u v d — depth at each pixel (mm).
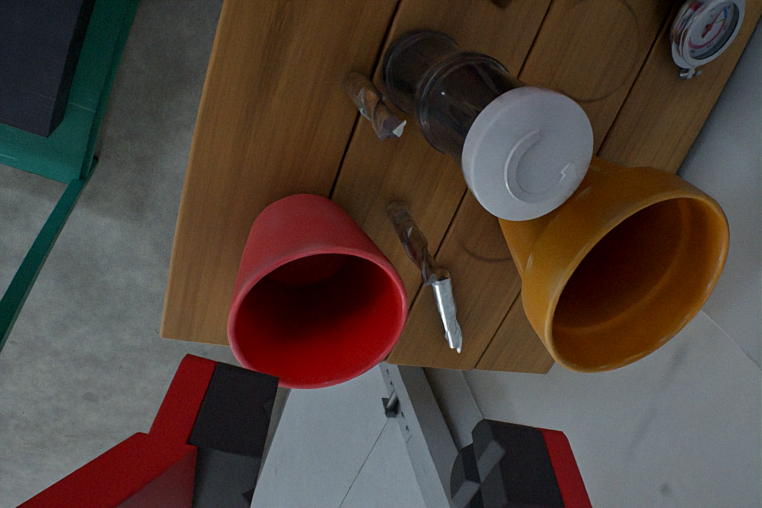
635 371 539
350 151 337
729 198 381
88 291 1338
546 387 669
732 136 384
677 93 372
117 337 1448
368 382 1099
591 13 319
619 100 363
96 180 1174
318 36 290
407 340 451
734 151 381
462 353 480
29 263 757
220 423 62
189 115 1149
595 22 323
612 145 386
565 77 342
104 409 1597
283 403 1740
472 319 456
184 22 1030
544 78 339
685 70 361
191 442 58
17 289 702
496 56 322
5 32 740
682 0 326
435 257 408
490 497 69
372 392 1071
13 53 763
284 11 277
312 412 1429
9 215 1158
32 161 968
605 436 559
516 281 443
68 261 1272
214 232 346
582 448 588
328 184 347
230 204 337
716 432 432
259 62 290
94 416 1604
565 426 622
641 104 370
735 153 380
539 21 315
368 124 329
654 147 397
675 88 369
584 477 575
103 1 842
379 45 302
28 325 1347
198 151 311
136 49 1034
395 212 353
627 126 379
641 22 330
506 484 67
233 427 62
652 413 506
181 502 61
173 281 359
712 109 405
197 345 1538
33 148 954
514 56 325
